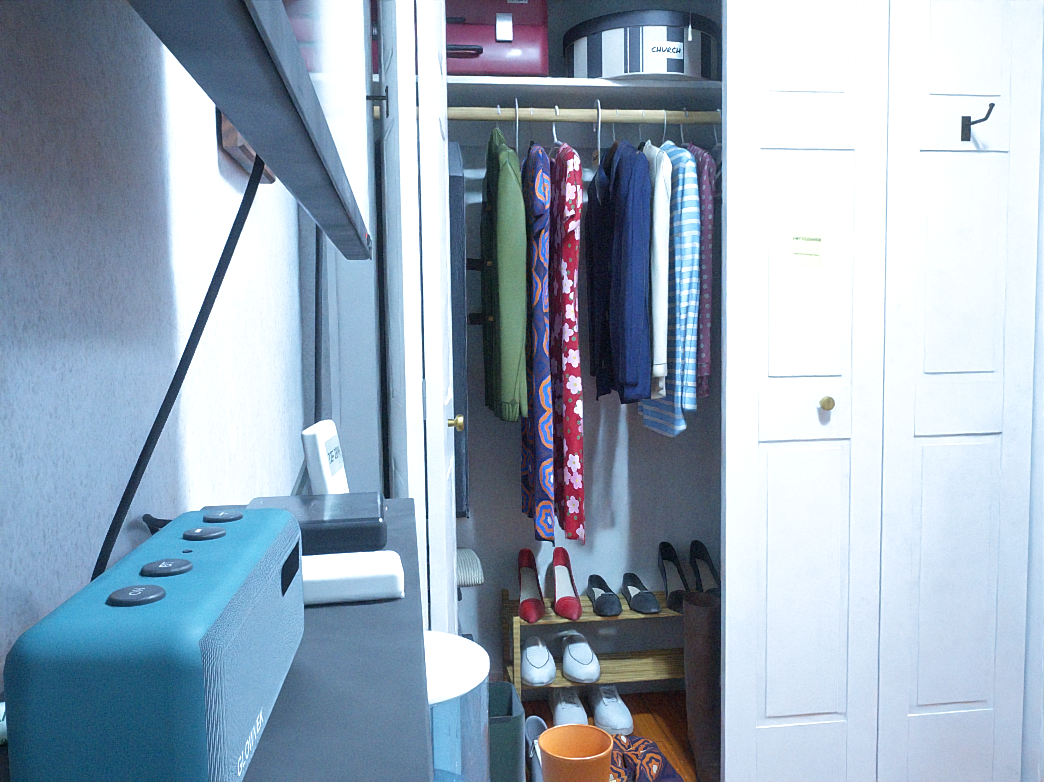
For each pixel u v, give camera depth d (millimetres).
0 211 441
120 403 621
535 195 2064
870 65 1928
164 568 287
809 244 1940
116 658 234
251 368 1163
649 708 2618
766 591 1991
